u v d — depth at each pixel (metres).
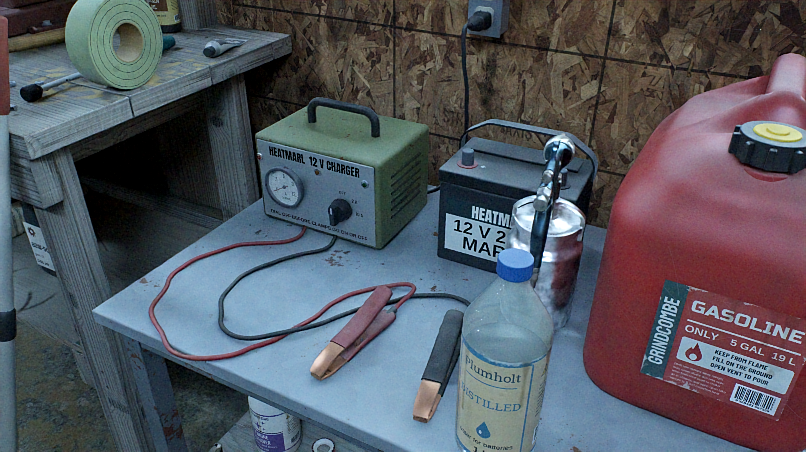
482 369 0.590
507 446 0.633
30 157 0.904
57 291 1.369
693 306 0.625
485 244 0.937
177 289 0.919
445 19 1.175
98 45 0.974
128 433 1.297
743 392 0.640
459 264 0.978
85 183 1.847
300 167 0.985
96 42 0.969
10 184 0.915
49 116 0.950
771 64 0.961
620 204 0.654
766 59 0.961
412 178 1.029
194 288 0.921
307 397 0.744
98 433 1.419
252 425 1.126
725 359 0.634
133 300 0.896
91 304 1.115
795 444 0.650
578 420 0.717
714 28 0.975
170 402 0.991
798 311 0.577
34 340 1.678
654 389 0.695
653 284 0.638
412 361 0.796
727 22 0.963
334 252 1.003
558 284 0.798
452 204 0.930
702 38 0.989
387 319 0.848
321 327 0.850
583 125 1.144
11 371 0.987
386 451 0.701
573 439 0.695
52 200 0.973
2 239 0.922
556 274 0.788
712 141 0.621
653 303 0.648
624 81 1.074
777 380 0.616
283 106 1.460
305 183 0.996
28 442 1.397
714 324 0.622
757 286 0.585
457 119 1.260
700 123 0.675
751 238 0.577
